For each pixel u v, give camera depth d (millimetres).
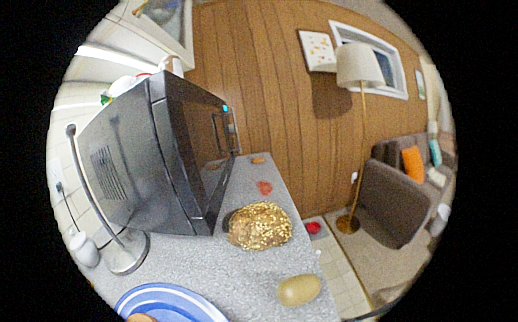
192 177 186
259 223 201
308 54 802
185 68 513
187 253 183
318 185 1174
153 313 55
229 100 938
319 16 653
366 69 479
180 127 169
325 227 1105
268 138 1033
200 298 94
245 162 603
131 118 141
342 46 532
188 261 166
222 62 840
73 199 124
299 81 892
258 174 462
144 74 182
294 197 1207
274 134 1023
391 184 676
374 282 378
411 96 817
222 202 333
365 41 757
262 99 940
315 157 1086
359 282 454
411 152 613
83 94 157
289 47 798
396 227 551
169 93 141
